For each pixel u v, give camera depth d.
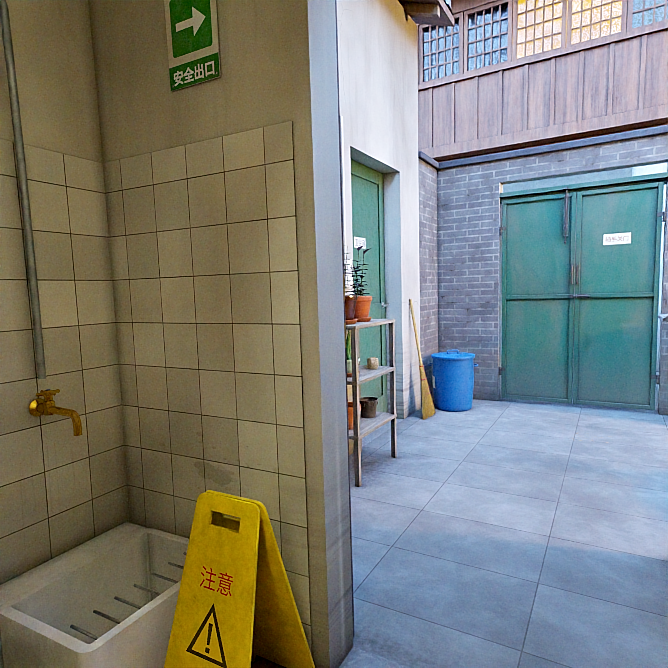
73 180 1.637
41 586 1.447
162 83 1.562
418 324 4.596
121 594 1.667
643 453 3.319
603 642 1.606
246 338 1.497
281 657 1.470
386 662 1.539
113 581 1.639
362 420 3.191
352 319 2.900
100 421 1.739
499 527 2.359
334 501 1.477
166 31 1.524
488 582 1.930
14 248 1.483
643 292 4.250
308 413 1.422
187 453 1.671
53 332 1.588
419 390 4.660
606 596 1.835
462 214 4.881
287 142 1.356
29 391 1.528
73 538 1.666
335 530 1.487
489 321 4.858
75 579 1.525
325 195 1.391
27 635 1.279
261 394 1.491
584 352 4.512
